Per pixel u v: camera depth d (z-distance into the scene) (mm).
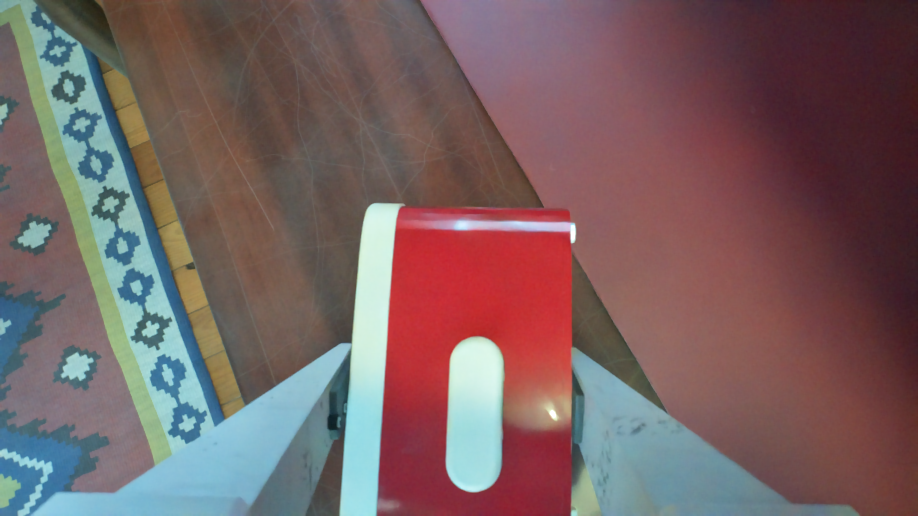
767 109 248
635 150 248
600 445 127
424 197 253
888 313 229
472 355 148
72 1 707
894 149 241
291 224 255
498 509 146
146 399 1045
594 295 240
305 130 263
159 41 277
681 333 232
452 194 253
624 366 234
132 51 277
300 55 271
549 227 161
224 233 256
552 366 151
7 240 1124
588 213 244
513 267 158
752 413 225
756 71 252
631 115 252
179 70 273
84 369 1065
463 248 160
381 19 271
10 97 1185
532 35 262
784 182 242
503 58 261
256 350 245
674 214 242
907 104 245
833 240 236
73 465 1031
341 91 266
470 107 260
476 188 252
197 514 82
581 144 250
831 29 253
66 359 1070
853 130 244
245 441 111
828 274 233
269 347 245
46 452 1040
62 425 1047
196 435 1027
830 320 230
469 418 145
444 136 258
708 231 240
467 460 143
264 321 247
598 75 256
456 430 145
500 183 252
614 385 145
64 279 1101
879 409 222
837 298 231
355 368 154
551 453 147
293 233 254
